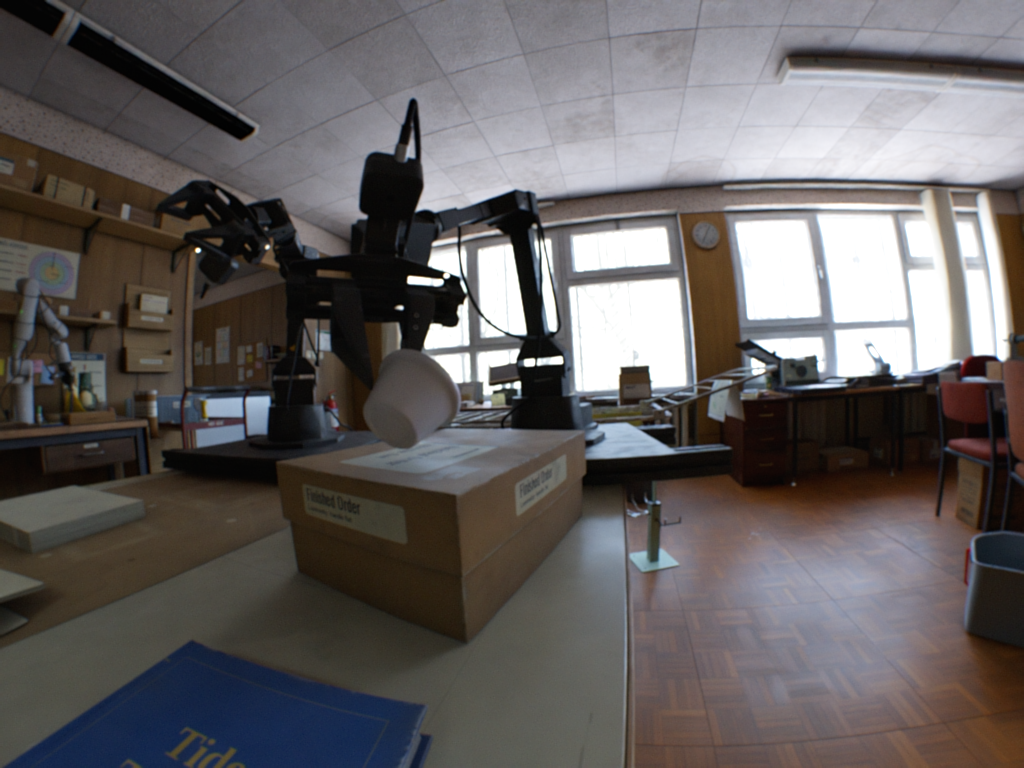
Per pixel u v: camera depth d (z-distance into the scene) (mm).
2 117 1021
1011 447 857
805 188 3001
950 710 460
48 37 890
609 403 3778
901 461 2120
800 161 2643
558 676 164
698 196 3341
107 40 1019
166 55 1278
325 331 4037
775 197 3104
